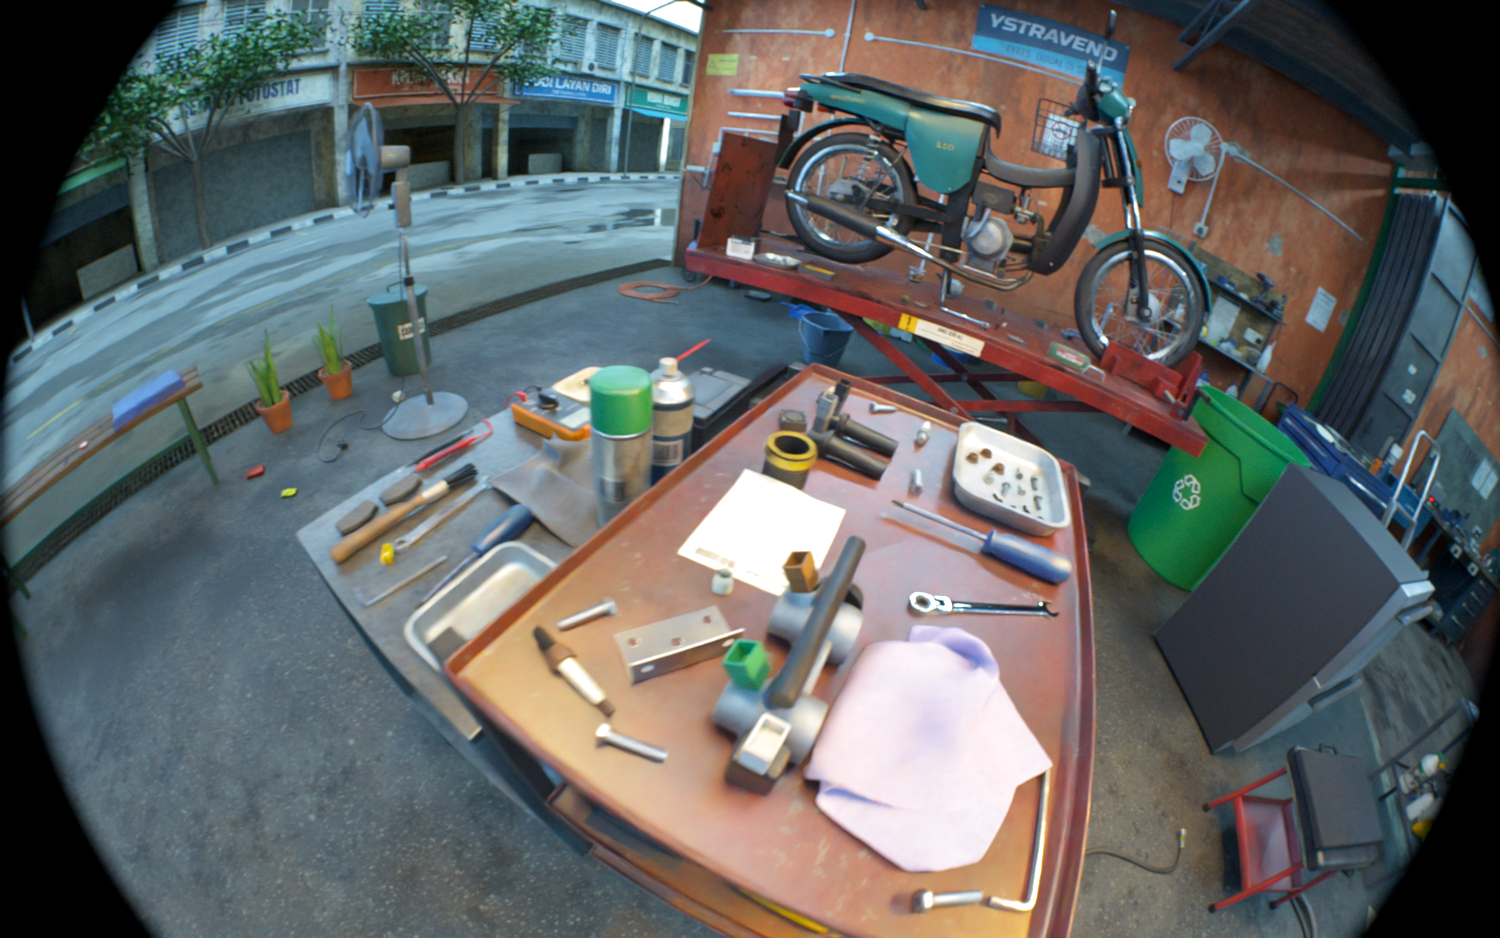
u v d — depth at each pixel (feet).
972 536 1.413
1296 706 2.370
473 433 2.292
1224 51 4.469
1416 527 4.758
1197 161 6.027
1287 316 6.701
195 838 1.349
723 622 1.086
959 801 0.764
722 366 8.494
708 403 2.143
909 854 0.683
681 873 1.375
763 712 0.797
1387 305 4.226
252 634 2.879
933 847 0.695
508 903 2.060
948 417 2.067
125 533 2.927
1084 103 3.531
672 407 1.709
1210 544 4.790
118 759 1.292
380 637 1.301
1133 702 3.811
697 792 0.769
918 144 4.626
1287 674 2.576
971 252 5.164
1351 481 3.571
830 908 0.616
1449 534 3.800
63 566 2.020
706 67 10.418
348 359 7.348
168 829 1.239
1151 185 7.308
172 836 1.224
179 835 1.272
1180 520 5.109
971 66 7.833
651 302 11.038
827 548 1.339
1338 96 2.861
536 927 1.984
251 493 4.168
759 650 0.780
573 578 1.123
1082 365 4.544
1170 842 2.546
